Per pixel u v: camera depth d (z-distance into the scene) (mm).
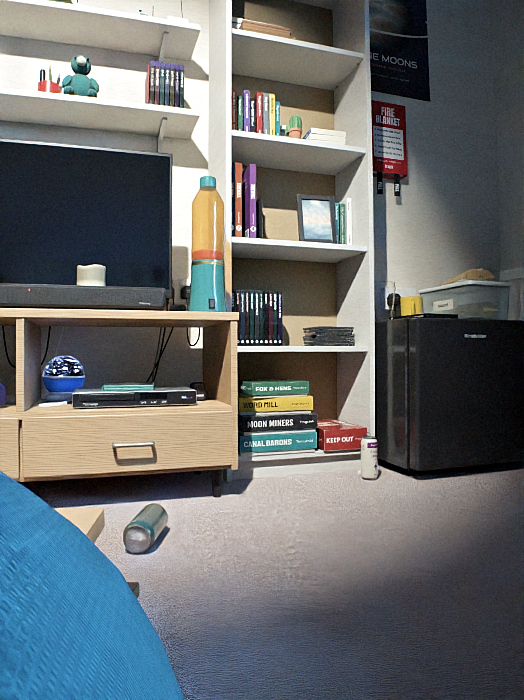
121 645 139
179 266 1847
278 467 1669
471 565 941
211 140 1813
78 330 1740
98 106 1593
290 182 1948
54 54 1721
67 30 1658
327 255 1845
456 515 1240
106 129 1763
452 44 2225
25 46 1692
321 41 1995
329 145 1728
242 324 1723
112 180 1471
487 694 570
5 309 1220
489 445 1646
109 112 1636
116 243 1474
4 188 1383
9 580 102
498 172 2282
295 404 1695
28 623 99
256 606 797
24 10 1545
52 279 1420
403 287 2128
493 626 721
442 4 2213
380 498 1400
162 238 1514
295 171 1954
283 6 1948
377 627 729
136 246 1491
